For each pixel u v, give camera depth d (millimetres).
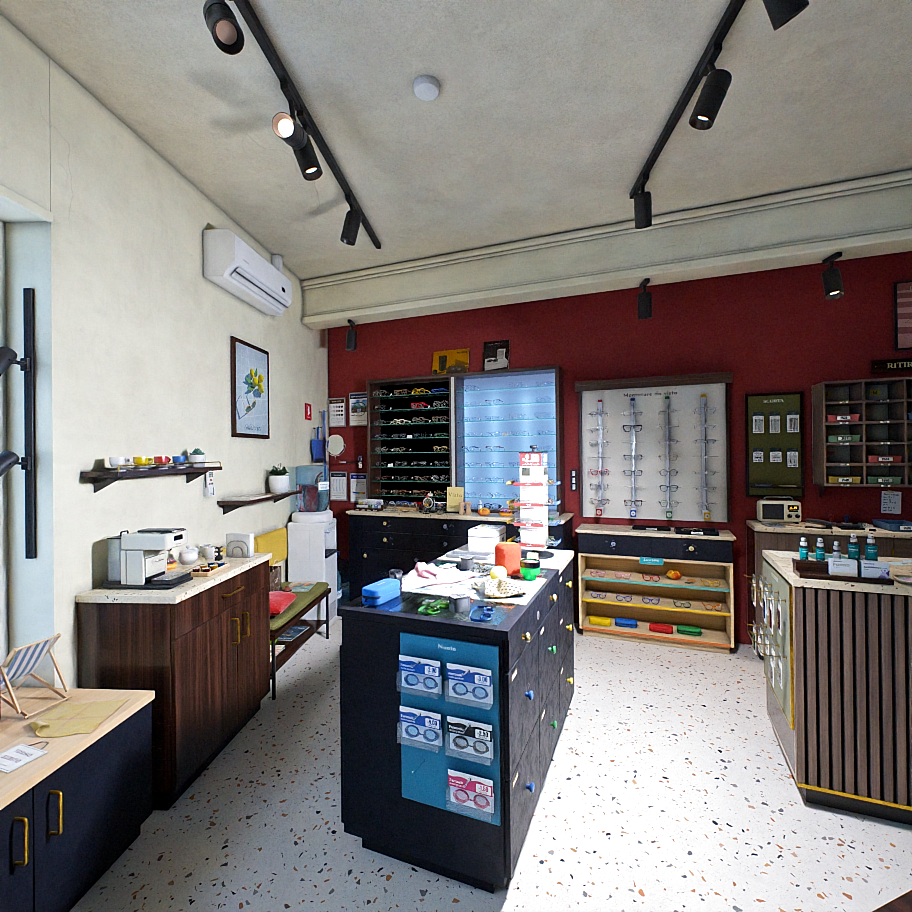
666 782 2088
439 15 1713
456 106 2164
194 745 2050
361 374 4837
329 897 1564
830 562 1913
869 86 2072
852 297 3316
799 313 3432
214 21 1442
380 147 2448
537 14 1713
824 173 2723
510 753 1527
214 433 2949
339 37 1798
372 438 4581
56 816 1429
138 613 1944
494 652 1512
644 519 3827
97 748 1579
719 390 3609
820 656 1903
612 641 3639
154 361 2433
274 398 3765
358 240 3512
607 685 2957
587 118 2251
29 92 1788
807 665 1920
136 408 2307
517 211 3114
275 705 2765
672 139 2410
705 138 2405
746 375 3558
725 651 3392
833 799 1927
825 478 3171
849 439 3120
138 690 1831
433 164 2597
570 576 2619
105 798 1609
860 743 1855
